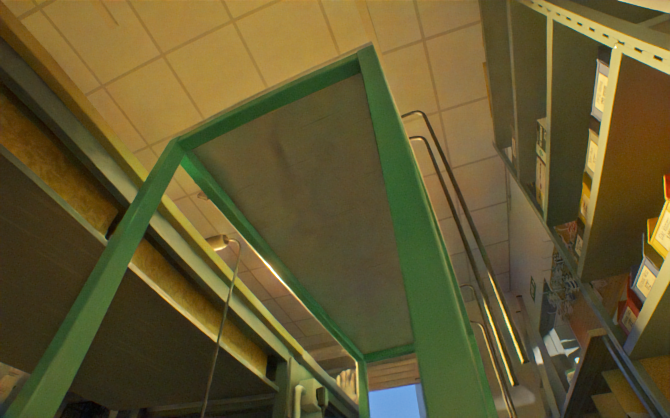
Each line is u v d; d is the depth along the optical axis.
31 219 0.493
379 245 0.752
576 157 1.190
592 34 0.739
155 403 1.001
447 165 0.440
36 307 0.652
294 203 0.672
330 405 1.212
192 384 0.895
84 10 2.244
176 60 2.502
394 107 0.331
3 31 0.433
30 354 0.790
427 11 2.308
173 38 2.395
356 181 0.639
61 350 0.293
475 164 3.167
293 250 0.759
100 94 2.651
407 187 0.246
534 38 1.190
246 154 0.598
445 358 0.156
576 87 1.018
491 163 3.159
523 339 4.014
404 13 2.319
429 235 0.209
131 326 0.697
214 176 0.627
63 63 2.476
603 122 0.804
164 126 2.865
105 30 2.335
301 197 0.662
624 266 1.151
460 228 0.424
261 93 0.529
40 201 0.470
